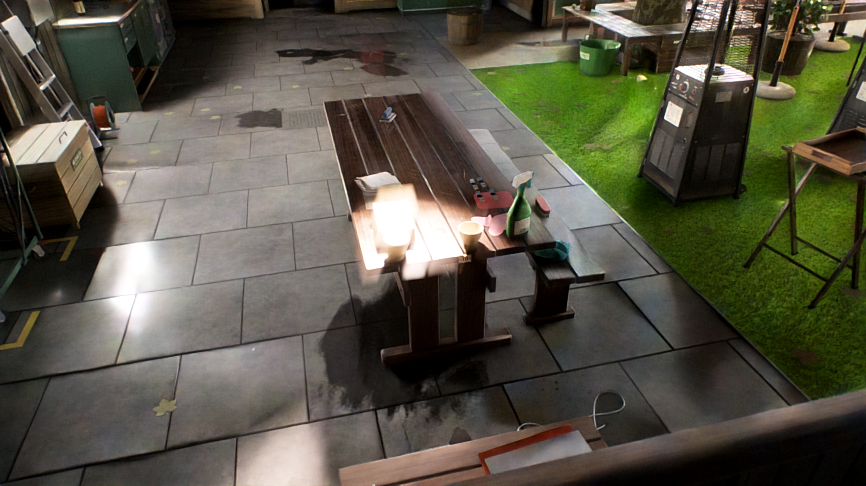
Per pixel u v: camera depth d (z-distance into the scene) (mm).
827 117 5575
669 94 4102
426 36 8509
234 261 3634
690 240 3777
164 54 7659
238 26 9255
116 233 3939
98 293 3375
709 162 4019
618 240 3771
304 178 4607
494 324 3093
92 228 4001
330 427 2535
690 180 4056
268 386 2743
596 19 7235
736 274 3451
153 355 2931
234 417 2589
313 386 2738
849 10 7619
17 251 3768
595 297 3274
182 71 7176
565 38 8071
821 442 1229
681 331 3024
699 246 3695
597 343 2957
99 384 2770
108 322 3153
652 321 3095
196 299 3312
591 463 1189
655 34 6539
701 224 3922
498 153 3820
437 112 3639
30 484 2318
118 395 2709
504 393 2687
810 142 3025
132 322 3150
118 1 6216
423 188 2769
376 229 2458
